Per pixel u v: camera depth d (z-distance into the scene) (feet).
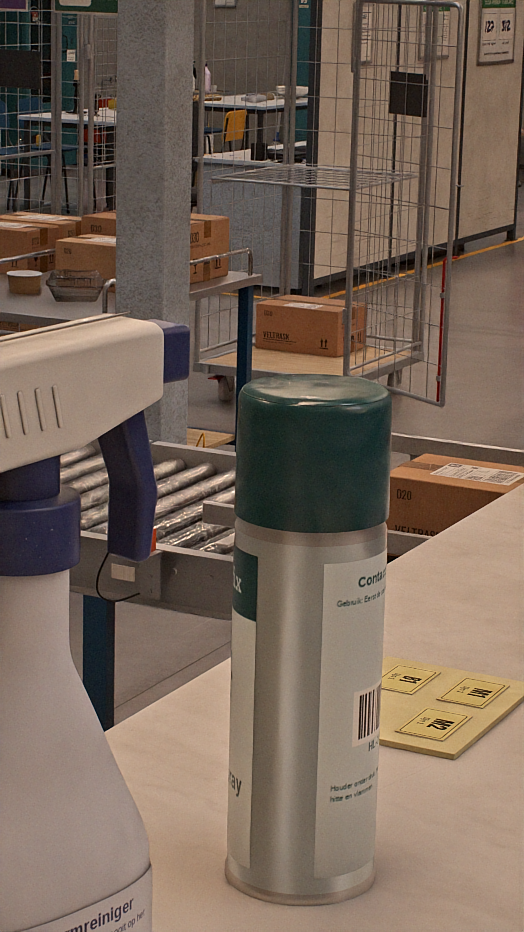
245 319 23.125
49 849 1.829
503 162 45.666
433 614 3.461
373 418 2.276
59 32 31.625
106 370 1.822
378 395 2.295
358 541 2.299
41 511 1.778
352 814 2.378
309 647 2.309
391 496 12.180
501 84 44.932
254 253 38.549
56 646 1.830
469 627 3.398
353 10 37.782
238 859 2.412
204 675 3.136
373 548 2.318
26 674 1.816
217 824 2.598
